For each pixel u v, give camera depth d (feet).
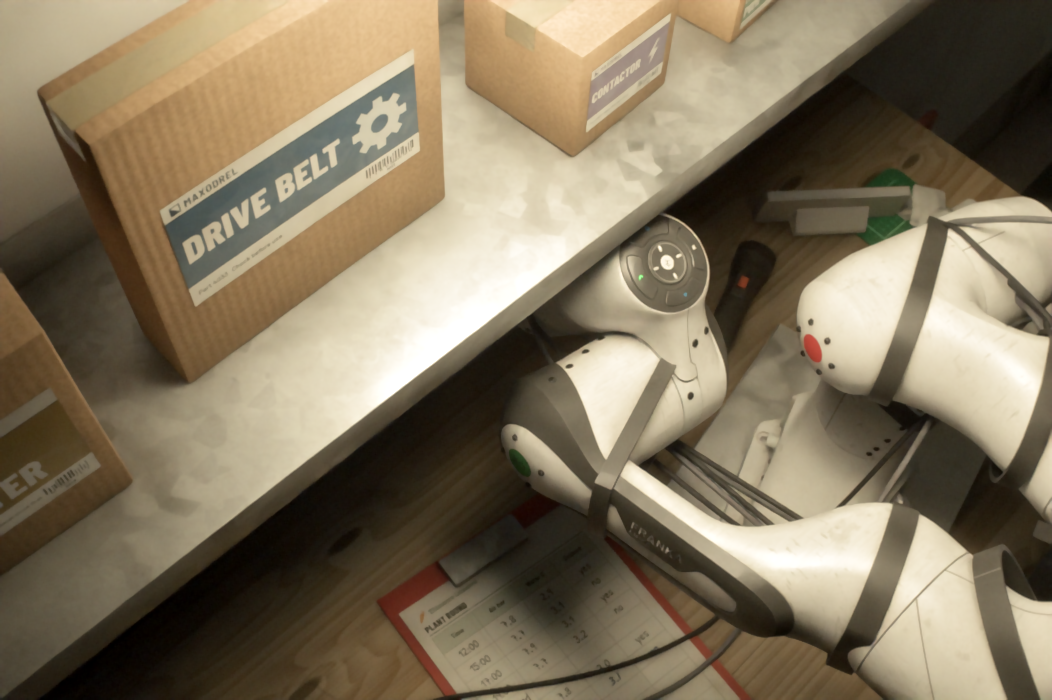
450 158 2.335
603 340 2.622
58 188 2.038
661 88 2.482
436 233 2.222
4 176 1.918
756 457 3.718
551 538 3.585
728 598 2.287
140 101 1.501
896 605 2.142
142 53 1.554
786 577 2.222
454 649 3.364
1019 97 8.455
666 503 2.350
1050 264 2.720
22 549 1.768
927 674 2.092
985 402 2.501
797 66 2.550
